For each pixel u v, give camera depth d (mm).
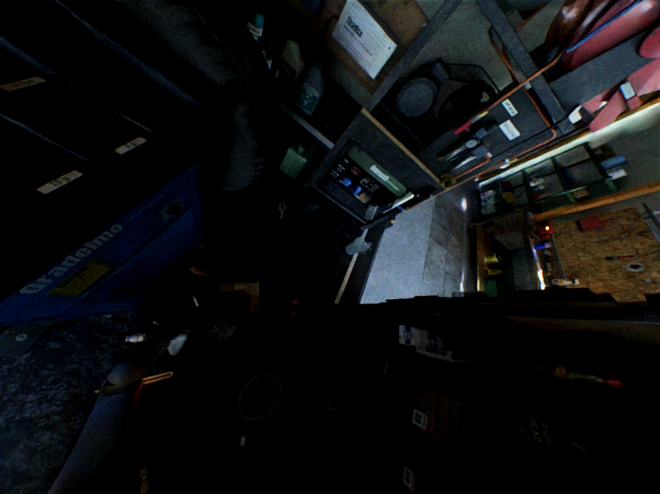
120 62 343
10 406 624
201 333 919
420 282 2702
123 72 339
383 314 756
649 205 2554
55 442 644
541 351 549
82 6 381
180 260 938
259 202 1276
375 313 802
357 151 1150
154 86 361
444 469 535
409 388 703
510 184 4199
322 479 555
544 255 2996
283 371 1040
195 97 355
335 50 1118
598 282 2479
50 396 666
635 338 391
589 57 579
